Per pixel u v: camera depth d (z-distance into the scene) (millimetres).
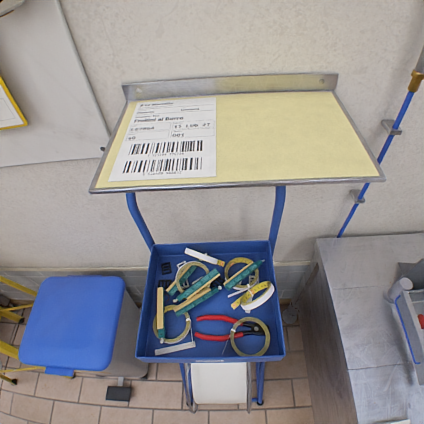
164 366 1241
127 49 419
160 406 1132
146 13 376
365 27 387
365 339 619
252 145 381
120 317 886
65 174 646
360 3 358
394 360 581
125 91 474
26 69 419
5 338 1334
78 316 833
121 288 899
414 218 807
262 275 654
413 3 343
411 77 449
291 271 1084
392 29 384
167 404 1136
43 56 404
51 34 377
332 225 833
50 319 828
